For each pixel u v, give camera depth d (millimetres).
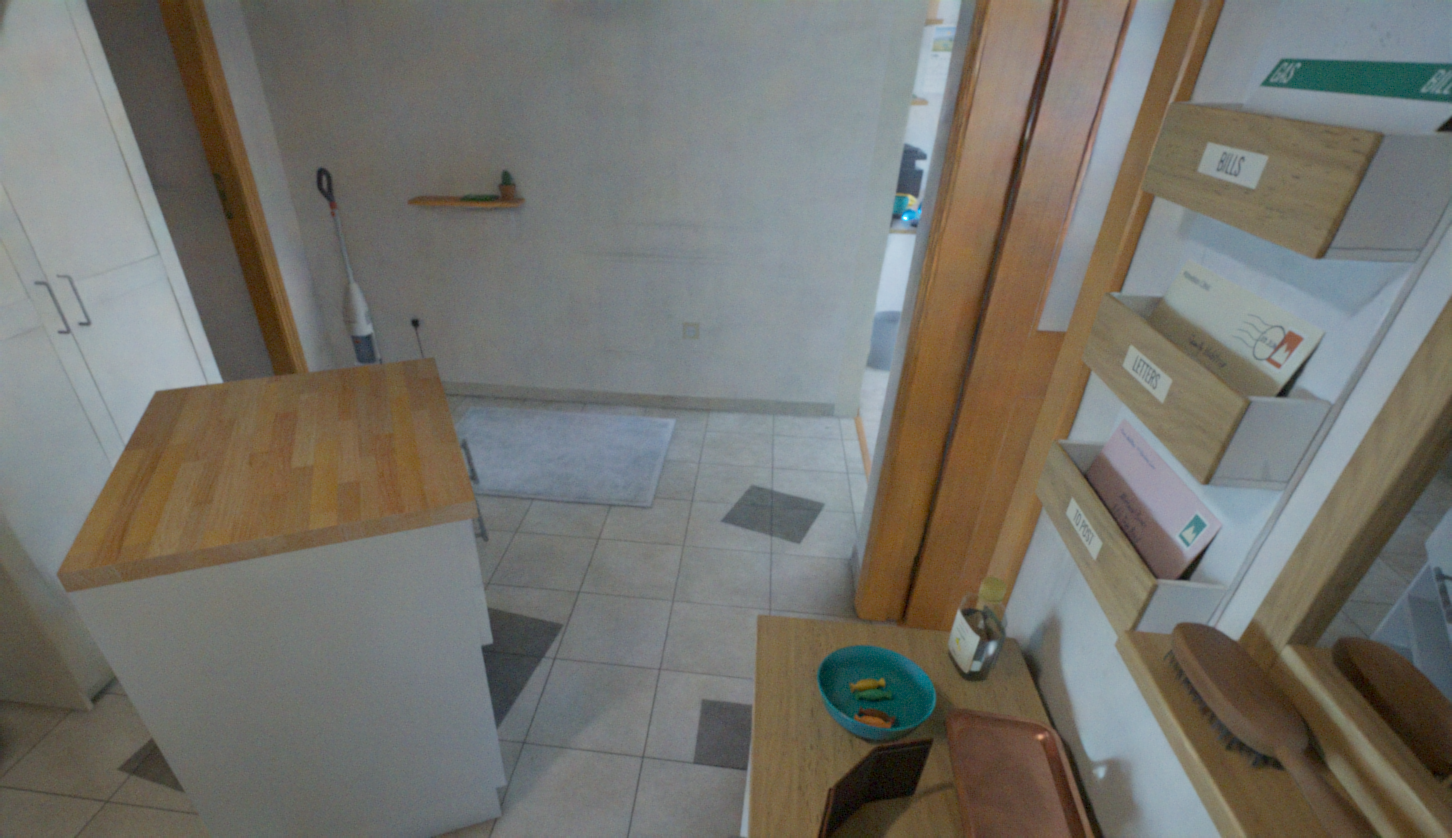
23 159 1766
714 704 2106
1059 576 964
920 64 5506
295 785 1519
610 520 2920
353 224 3540
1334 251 471
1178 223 753
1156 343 652
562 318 3653
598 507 3002
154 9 2908
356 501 1300
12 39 1719
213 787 1449
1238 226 553
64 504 1946
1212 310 661
